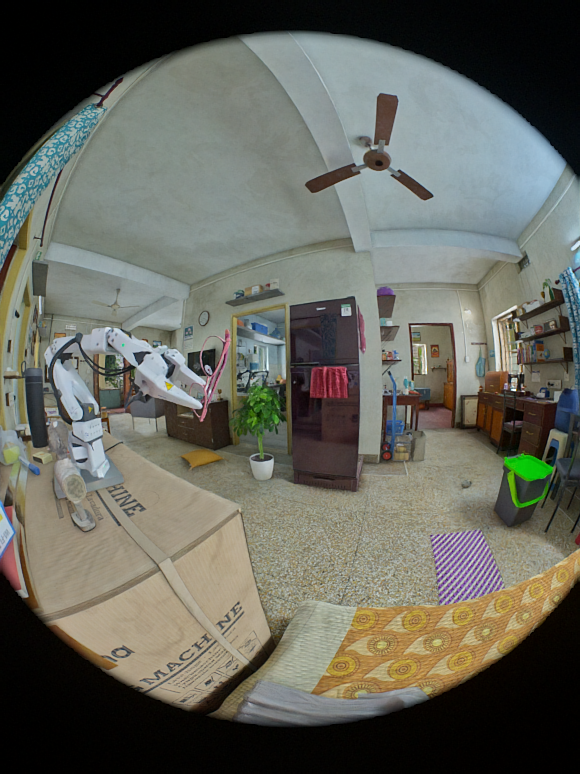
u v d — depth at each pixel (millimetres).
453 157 577
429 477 1618
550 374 1046
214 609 147
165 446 2694
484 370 2778
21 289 450
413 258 2521
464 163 575
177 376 266
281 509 1409
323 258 2408
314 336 1696
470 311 2895
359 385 1557
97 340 193
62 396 168
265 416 1749
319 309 1671
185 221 1704
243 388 4299
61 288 1906
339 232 2162
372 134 662
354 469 1568
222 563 193
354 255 2241
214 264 2847
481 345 2835
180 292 3276
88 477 197
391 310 3119
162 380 225
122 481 242
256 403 1910
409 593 477
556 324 805
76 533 91
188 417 2929
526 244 950
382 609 287
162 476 301
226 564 199
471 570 430
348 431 1592
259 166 1106
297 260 2558
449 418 3860
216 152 858
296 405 1772
